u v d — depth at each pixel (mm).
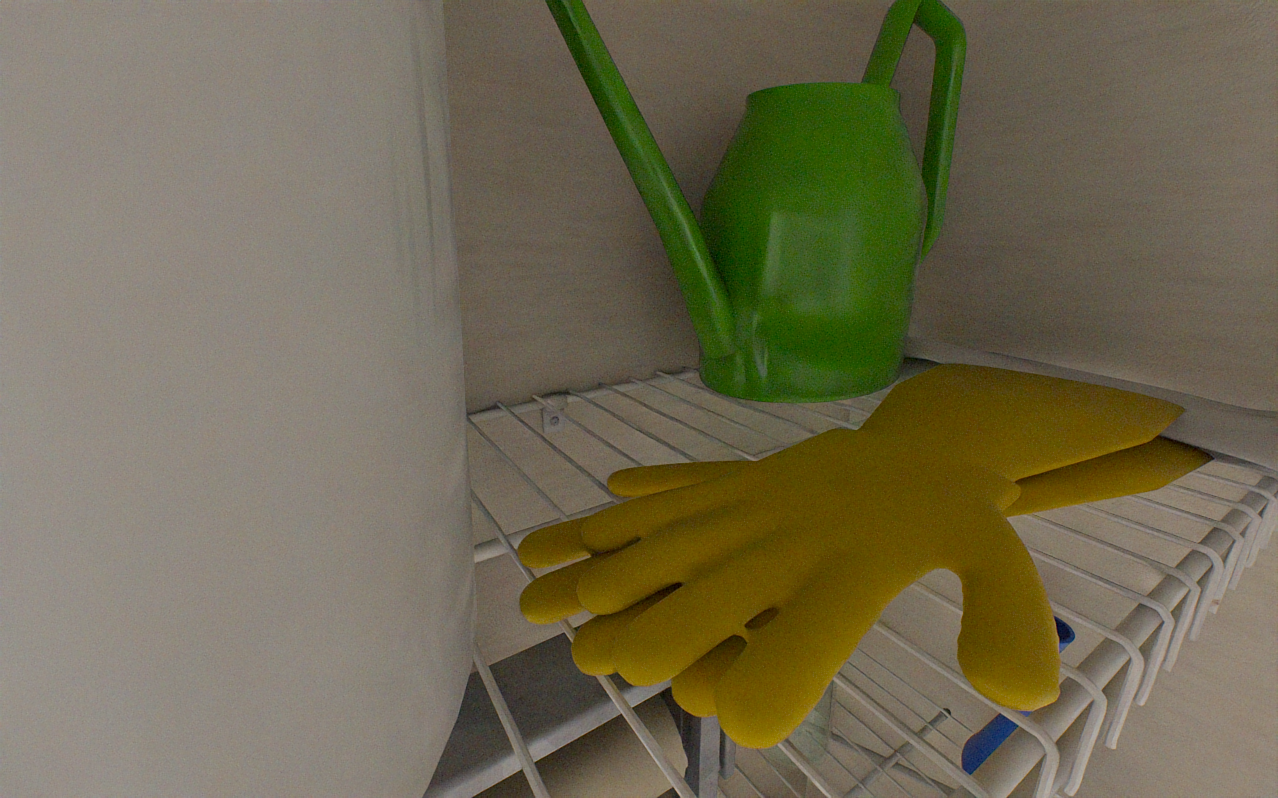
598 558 167
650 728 239
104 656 50
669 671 117
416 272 89
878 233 305
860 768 645
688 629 123
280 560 66
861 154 297
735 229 309
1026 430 228
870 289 315
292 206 62
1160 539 371
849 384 331
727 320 322
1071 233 383
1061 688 136
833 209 293
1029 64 386
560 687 213
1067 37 366
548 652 230
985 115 415
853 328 319
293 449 65
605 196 356
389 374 83
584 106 334
